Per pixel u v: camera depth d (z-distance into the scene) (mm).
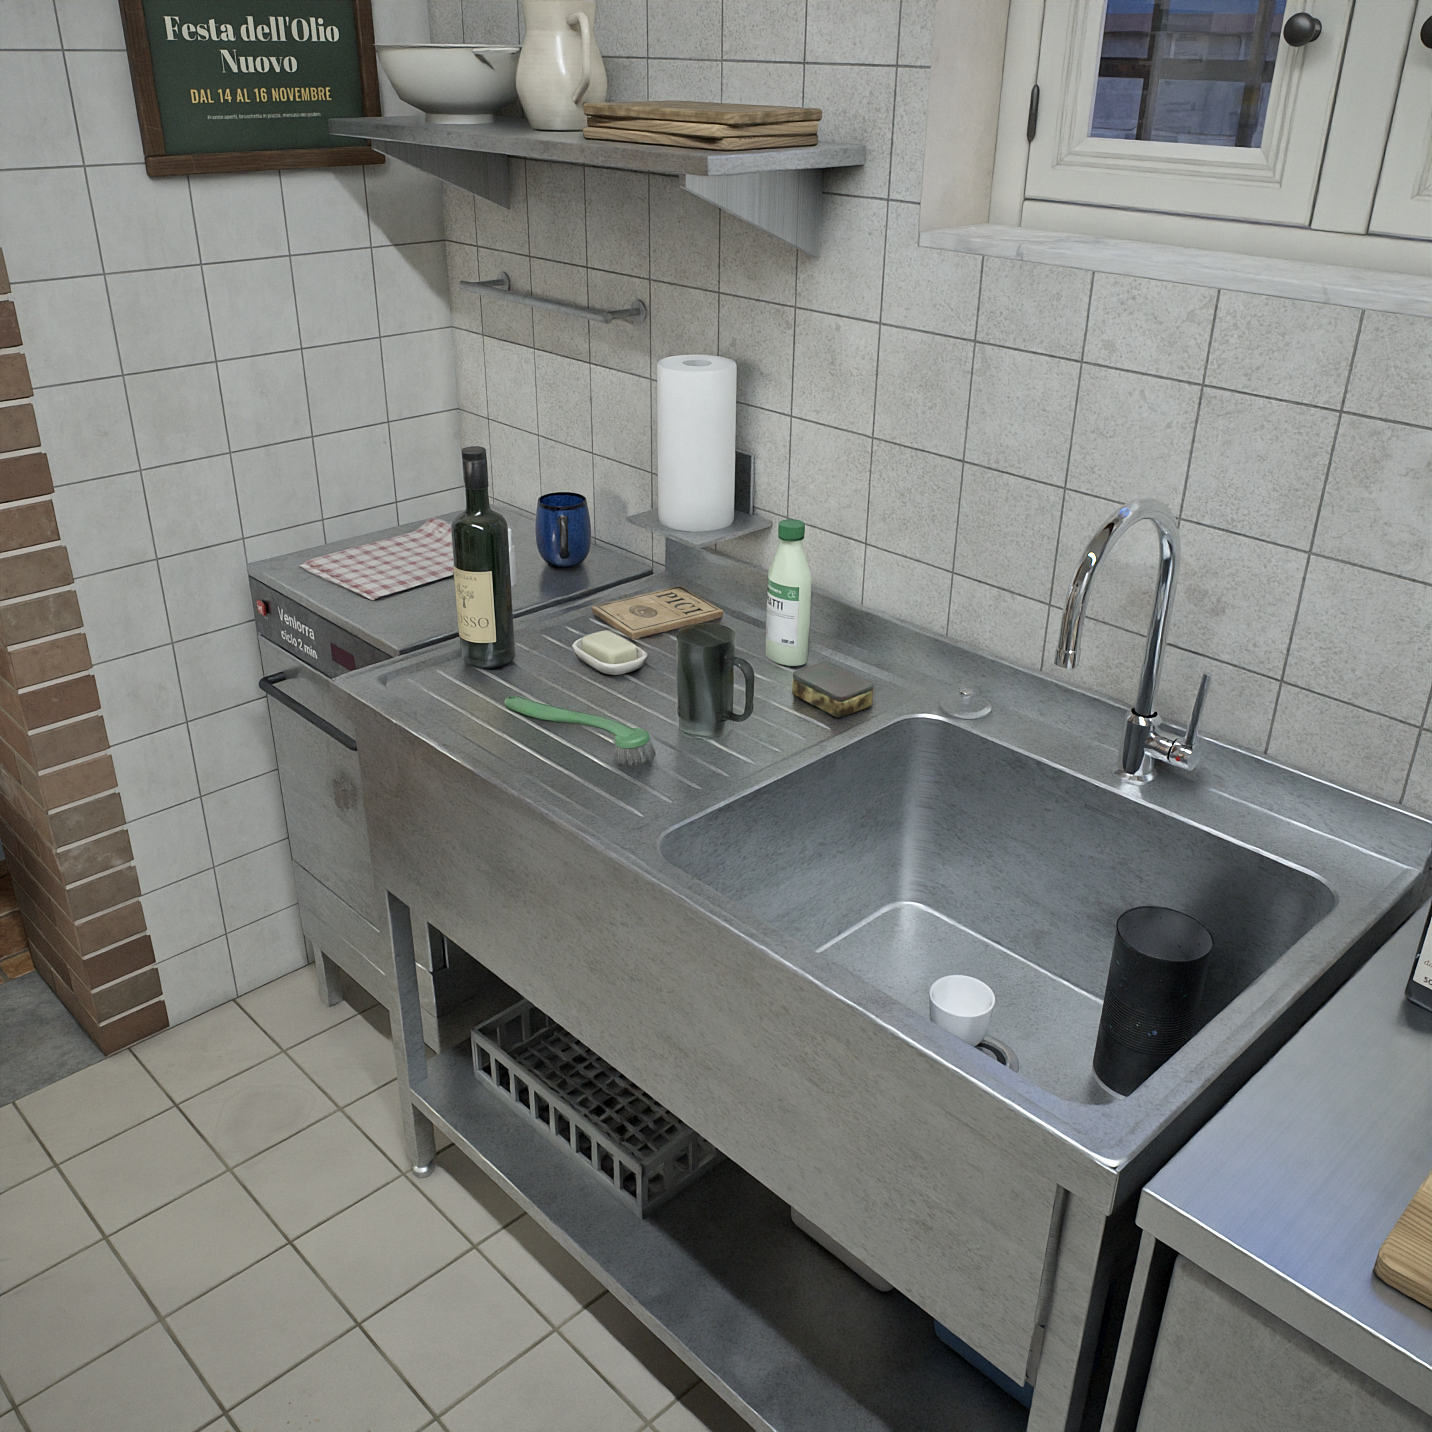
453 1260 2049
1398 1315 919
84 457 2062
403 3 2175
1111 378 1516
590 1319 1956
